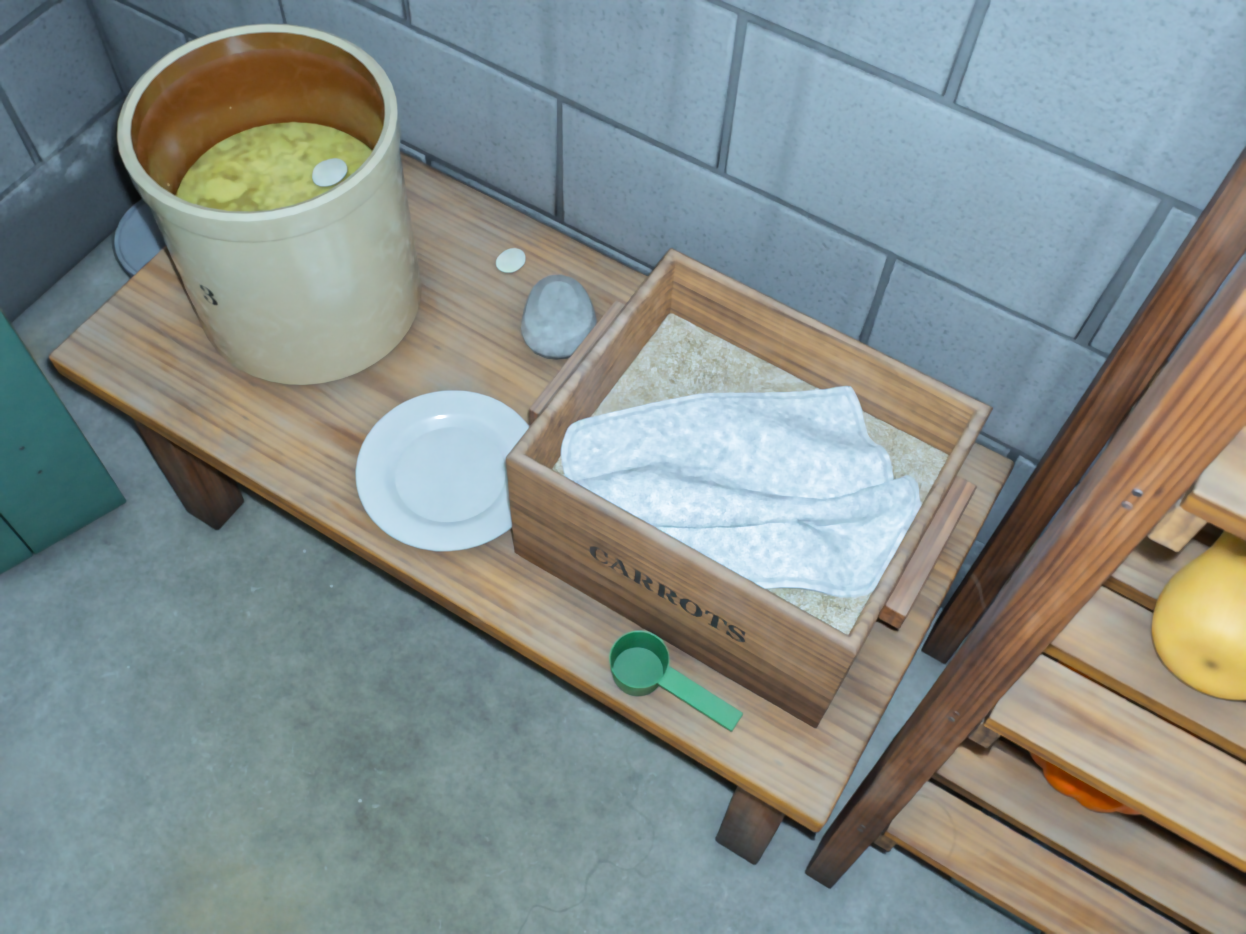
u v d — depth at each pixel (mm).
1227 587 898
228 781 1553
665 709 1207
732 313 1256
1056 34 956
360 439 1350
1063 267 1127
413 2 1344
